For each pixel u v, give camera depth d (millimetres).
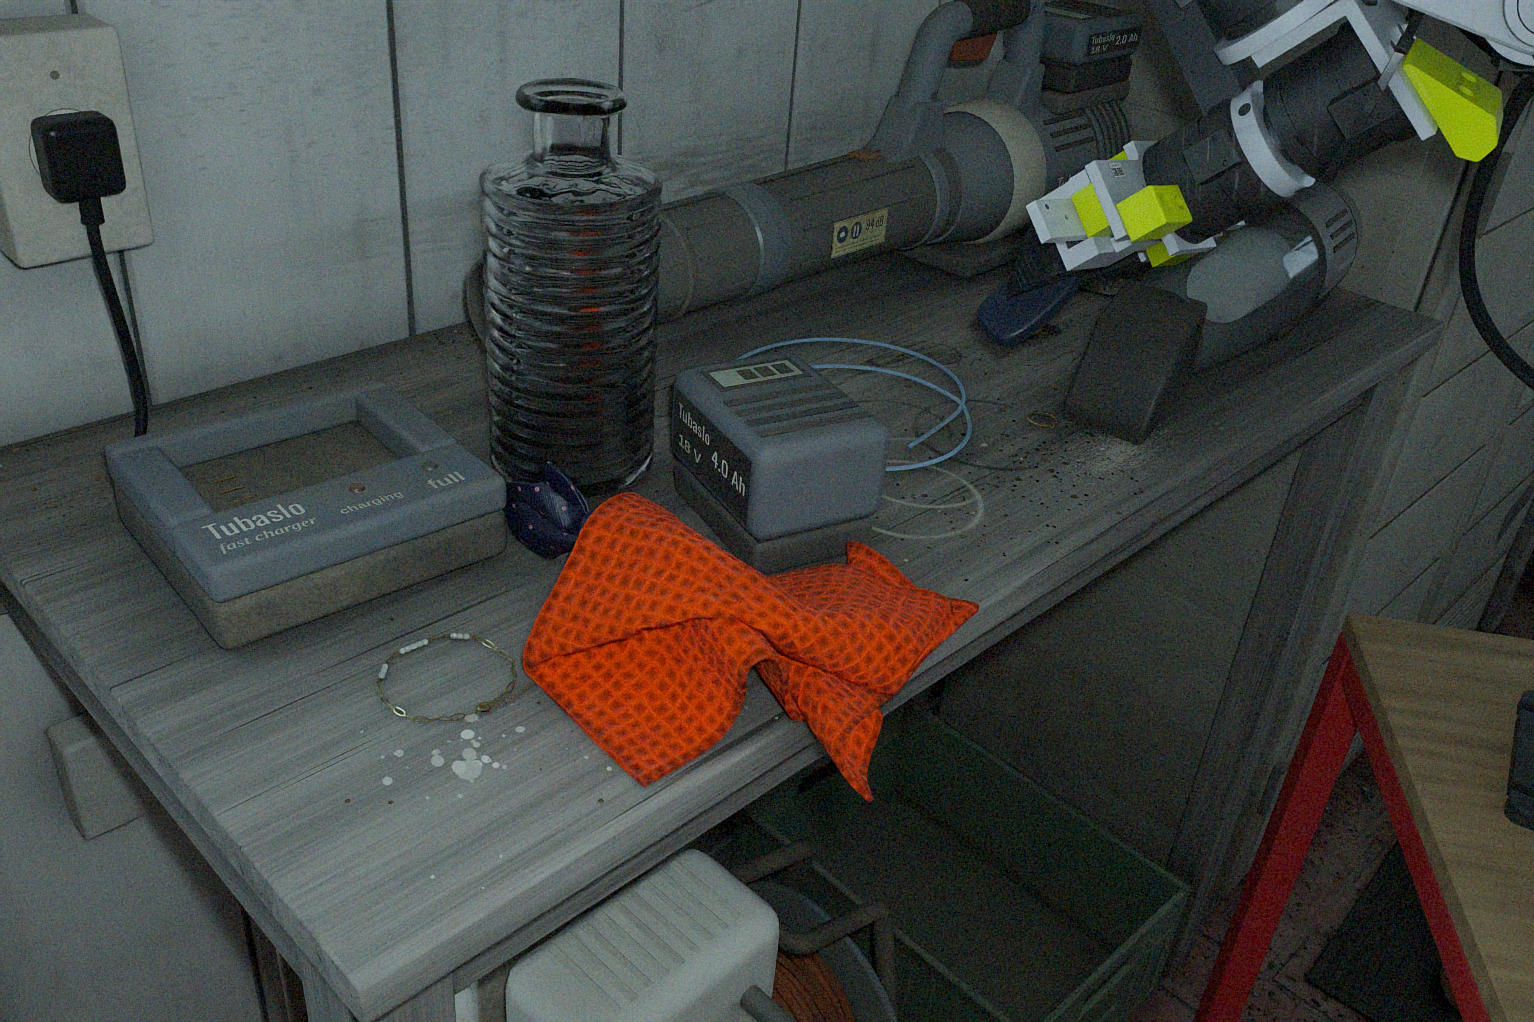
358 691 576
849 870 1555
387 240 859
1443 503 1430
